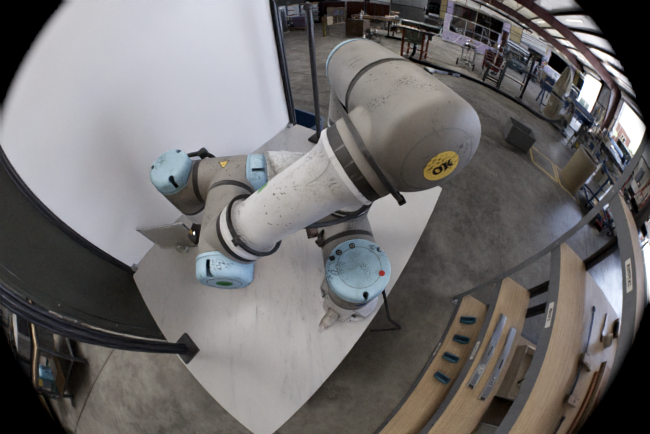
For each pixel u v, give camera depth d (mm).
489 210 1494
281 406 304
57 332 70
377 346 1045
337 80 152
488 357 518
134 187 402
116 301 474
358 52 133
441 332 1037
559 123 2547
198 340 383
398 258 476
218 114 519
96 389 595
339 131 115
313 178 131
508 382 546
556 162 1892
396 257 478
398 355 999
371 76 109
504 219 1430
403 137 90
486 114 2487
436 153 92
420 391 756
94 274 373
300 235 527
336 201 137
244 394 317
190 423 708
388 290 436
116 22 125
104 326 427
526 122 2527
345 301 271
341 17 9499
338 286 252
